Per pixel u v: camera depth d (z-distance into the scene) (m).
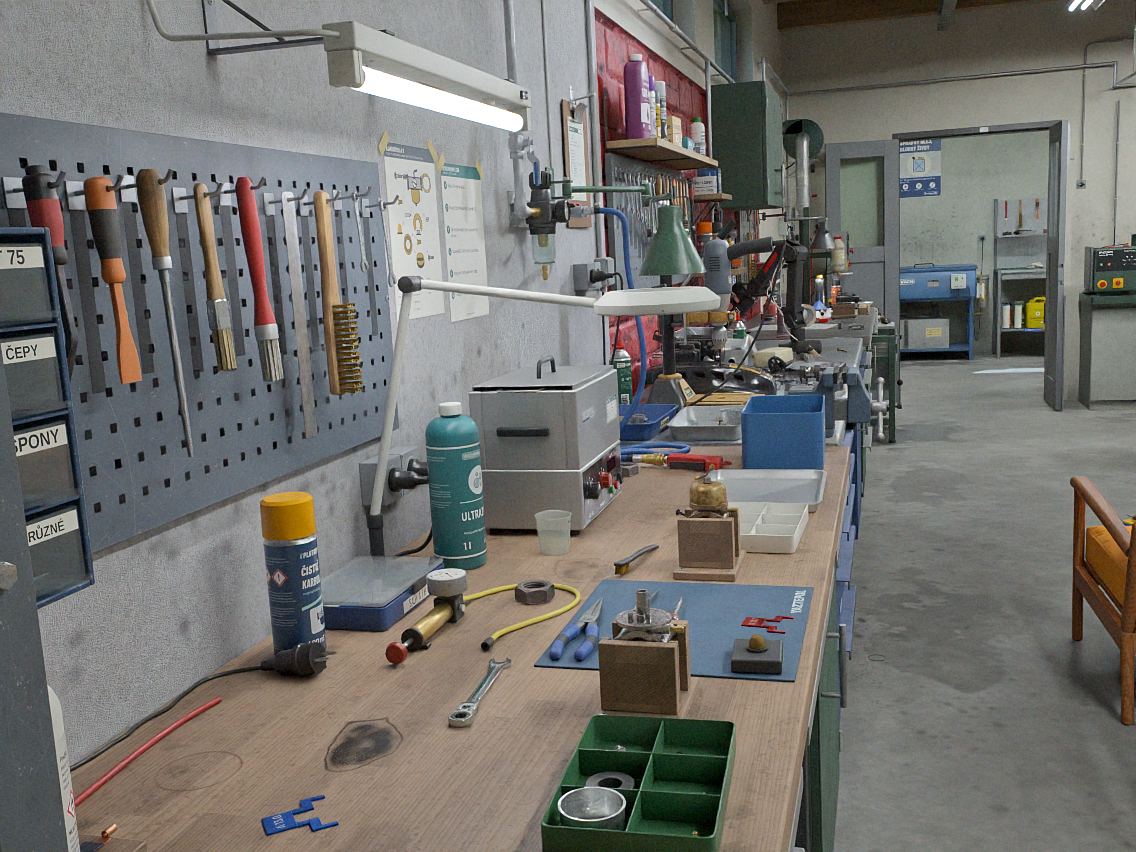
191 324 1.283
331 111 1.650
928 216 11.747
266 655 1.372
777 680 1.206
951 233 11.713
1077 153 8.210
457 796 0.991
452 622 1.453
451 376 2.094
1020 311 11.198
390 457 1.757
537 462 1.835
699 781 0.987
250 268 1.345
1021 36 8.181
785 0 7.295
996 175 11.498
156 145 1.226
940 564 4.557
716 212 5.397
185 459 1.271
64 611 1.114
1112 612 3.178
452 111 1.511
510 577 1.640
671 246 2.611
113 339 1.156
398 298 1.867
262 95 1.470
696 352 3.497
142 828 0.968
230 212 1.361
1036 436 7.143
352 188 1.670
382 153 1.811
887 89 8.493
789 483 2.154
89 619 1.148
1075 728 3.038
